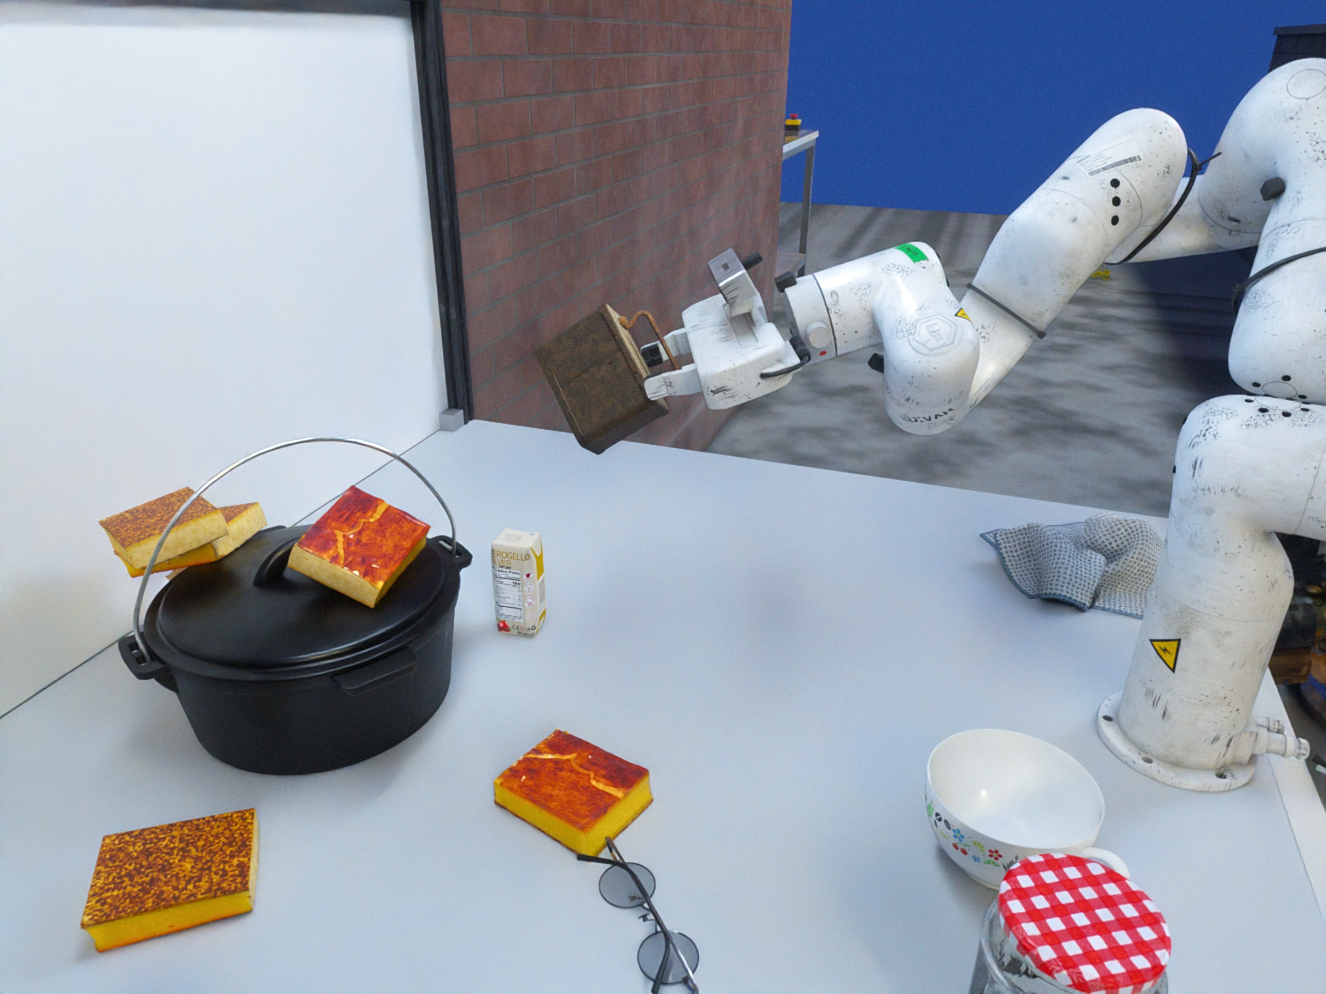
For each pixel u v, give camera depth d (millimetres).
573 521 1195
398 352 1335
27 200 793
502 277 1721
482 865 696
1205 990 611
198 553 841
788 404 3738
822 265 6077
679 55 2447
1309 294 707
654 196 2426
